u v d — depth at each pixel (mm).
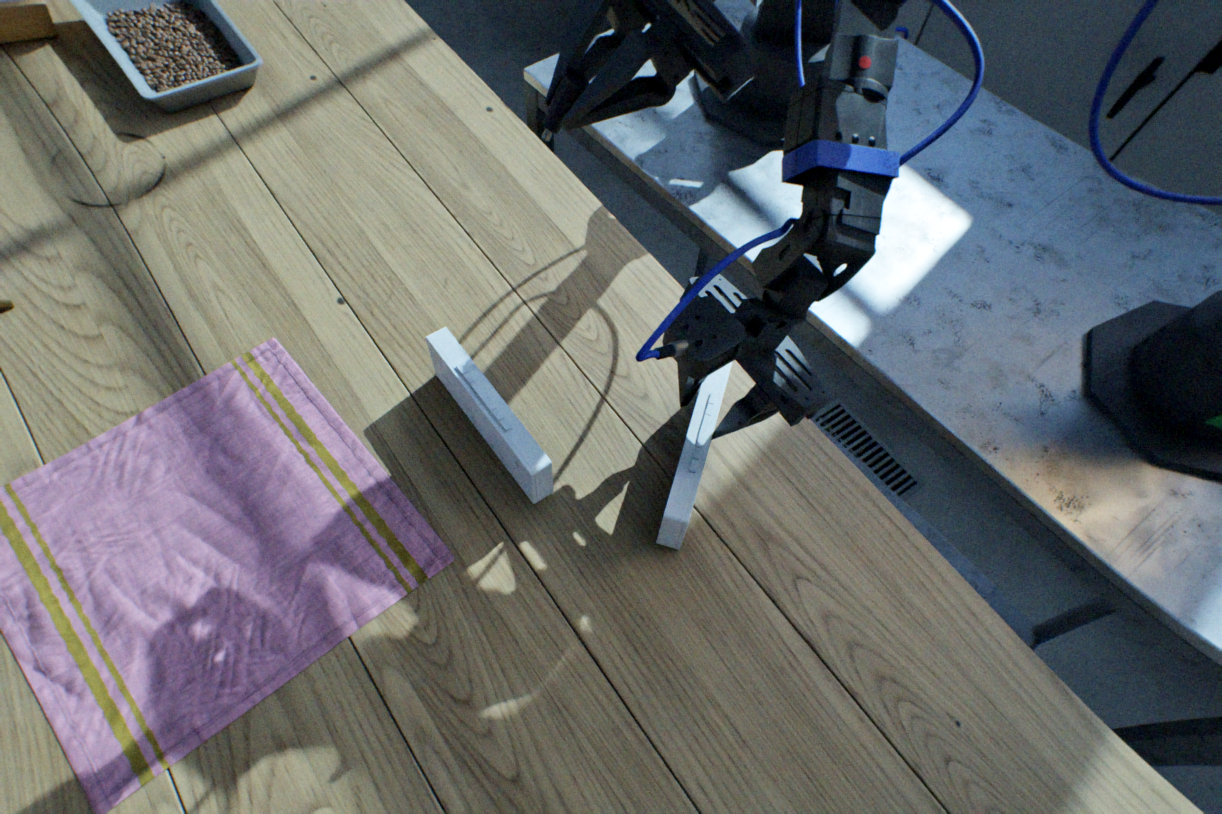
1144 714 1508
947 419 705
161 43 961
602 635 622
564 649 616
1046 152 898
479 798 559
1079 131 1448
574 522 671
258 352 749
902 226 828
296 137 908
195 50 964
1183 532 655
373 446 702
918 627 635
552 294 801
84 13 940
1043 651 1562
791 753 582
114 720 577
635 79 494
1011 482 675
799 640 626
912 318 763
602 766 573
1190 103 1313
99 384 726
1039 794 574
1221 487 679
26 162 865
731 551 665
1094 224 840
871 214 512
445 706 591
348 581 637
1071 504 665
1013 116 929
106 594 624
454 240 834
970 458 699
